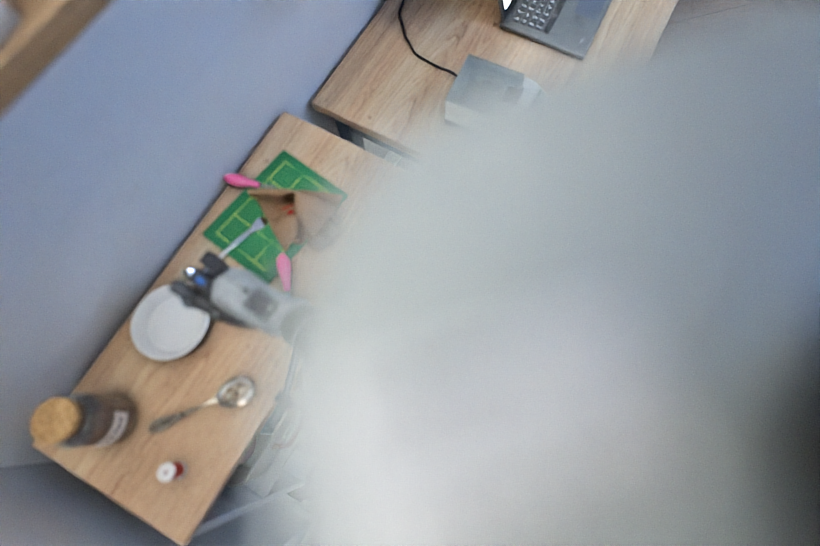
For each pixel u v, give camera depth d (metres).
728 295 0.070
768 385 0.066
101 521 0.805
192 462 0.800
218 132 0.896
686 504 0.061
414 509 0.061
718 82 0.082
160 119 0.761
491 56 1.145
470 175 0.076
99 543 0.744
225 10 0.777
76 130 0.643
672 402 0.065
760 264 0.072
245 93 0.914
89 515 0.803
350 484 0.062
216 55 0.804
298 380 0.068
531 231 0.073
